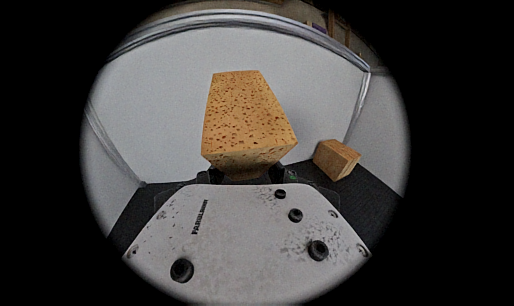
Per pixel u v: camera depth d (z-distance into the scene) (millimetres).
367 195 312
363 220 224
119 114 249
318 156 584
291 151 582
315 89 382
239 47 250
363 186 367
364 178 412
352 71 329
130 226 241
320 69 324
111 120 244
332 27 416
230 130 58
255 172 138
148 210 341
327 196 56
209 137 56
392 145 277
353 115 520
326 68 321
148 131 338
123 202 315
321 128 530
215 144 54
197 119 372
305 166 609
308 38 231
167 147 405
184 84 285
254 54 272
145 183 482
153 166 442
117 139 298
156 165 443
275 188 53
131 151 357
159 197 56
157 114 314
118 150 328
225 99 72
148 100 272
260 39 240
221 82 85
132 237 205
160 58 205
